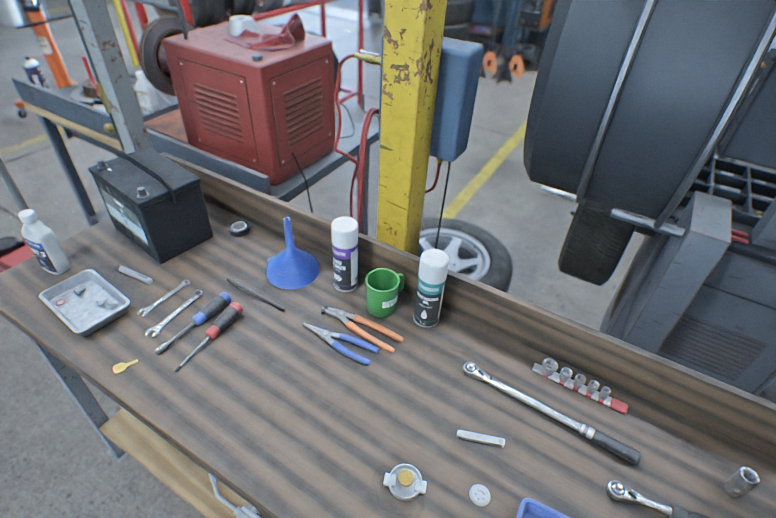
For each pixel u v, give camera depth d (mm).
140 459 1491
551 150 1250
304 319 1120
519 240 2859
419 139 1123
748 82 918
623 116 1081
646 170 1144
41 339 1038
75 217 2830
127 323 1085
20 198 1886
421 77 1008
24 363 2007
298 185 1634
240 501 1407
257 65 1346
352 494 811
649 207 1256
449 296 1133
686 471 871
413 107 1053
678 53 970
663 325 1446
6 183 1828
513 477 848
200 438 877
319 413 929
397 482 831
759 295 1485
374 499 807
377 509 794
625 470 868
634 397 993
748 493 845
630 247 2856
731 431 920
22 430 1775
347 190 3213
